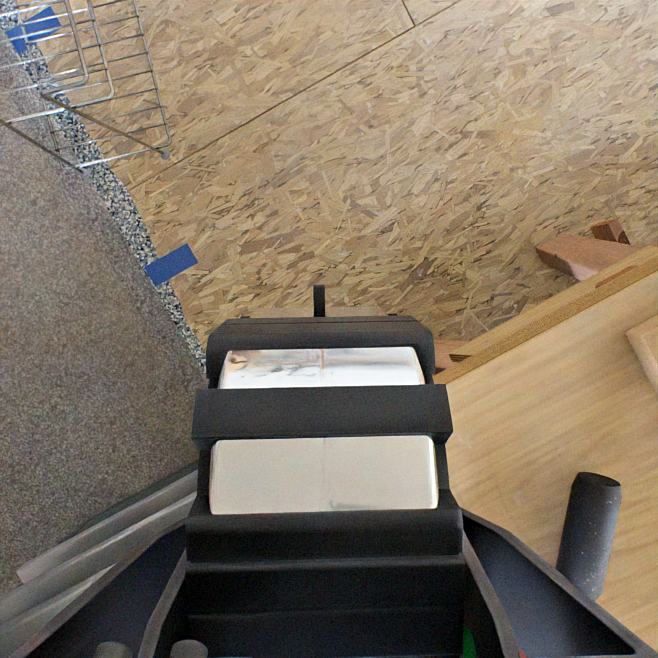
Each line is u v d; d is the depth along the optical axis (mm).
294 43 1150
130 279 1200
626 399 362
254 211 1188
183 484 830
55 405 1233
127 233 1190
